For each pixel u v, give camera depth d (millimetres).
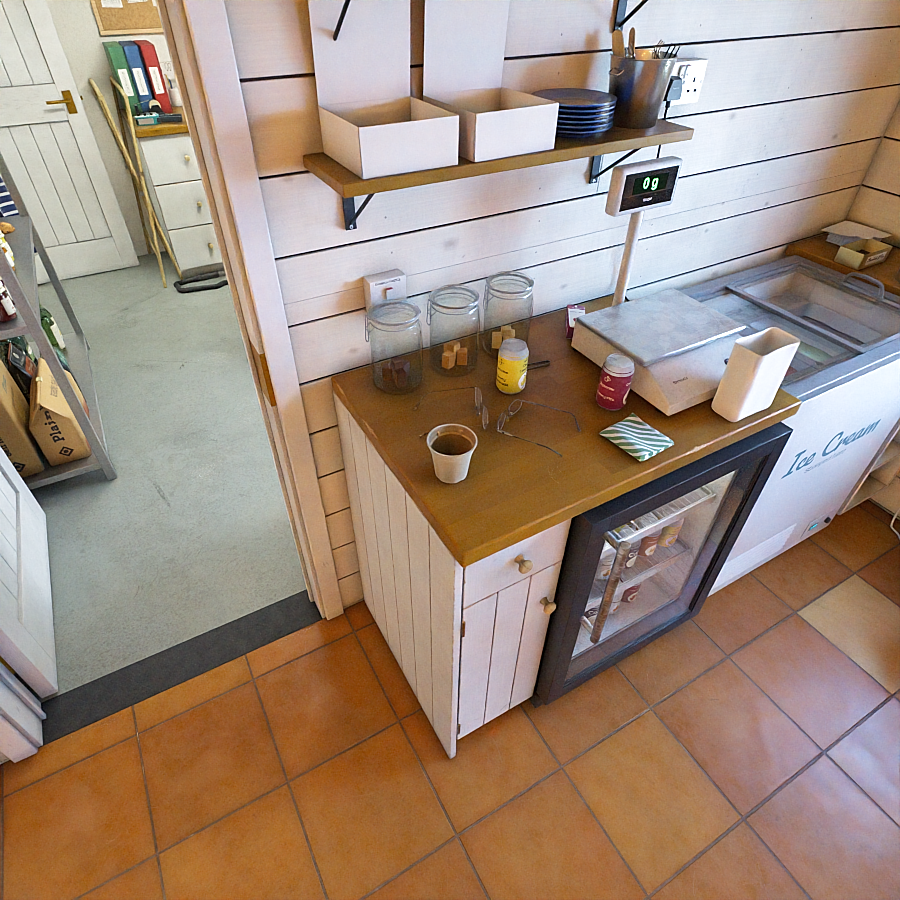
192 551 2143
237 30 915
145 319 3441
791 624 1931
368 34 989
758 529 1793
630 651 1700
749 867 1423
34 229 2751
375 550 1566
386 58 1028
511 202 1353
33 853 1434
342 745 1631
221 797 1530
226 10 894
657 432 1220
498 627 1267
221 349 3196
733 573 1927
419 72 1086
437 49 1058
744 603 1991
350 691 1748
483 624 1223
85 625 1909
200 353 3164
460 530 1020
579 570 1206
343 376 1376
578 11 1169
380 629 1890
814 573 2088
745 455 1280
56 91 3267
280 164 1059
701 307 1426
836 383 1428
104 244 3816
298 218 1131
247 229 1080
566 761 1603
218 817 1495
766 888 1391
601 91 1197
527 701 1729
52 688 1714
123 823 1484
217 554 2133
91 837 1460
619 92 1195
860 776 1580
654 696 1743
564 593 1296
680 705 1723
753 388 1197
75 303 3585
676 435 1220
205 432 2659
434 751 1621
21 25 3058
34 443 2307
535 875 1407
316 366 1348
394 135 939
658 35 1291
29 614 1732
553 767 1591
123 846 1446
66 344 3034
